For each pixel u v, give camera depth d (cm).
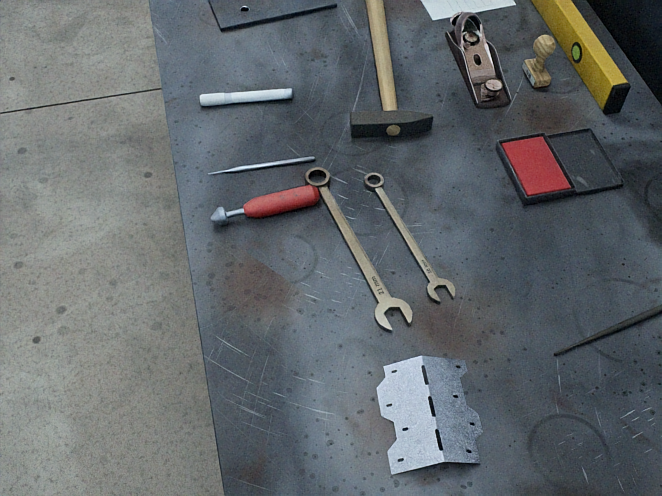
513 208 101.8
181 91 115.9
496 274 95.5
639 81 116.5
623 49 126.0
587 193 103.3
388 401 84.8
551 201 102.5
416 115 108.6
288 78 117.5
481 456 81.5
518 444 82.3
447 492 79.2
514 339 89.9
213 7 126.9
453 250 97.7
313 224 100.4
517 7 127.6
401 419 83.0
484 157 107.4
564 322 91.3
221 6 127.1
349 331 90.8
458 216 101.1
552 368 87.7
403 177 105.2
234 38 123.3
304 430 83.4
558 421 83.8
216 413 84.6
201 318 92.0
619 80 109.0
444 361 86.9
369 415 84.4
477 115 112.4
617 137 109.5
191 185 104.6
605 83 110.3
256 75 118.0
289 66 119.2
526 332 90.5
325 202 101.8
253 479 80.2
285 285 94.7
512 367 87.8
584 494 79.0
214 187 104.4
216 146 109.0
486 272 95.7
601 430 83.1
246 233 99.6
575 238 98.8
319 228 100.0
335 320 91.7
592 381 86.6
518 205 102.1
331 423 83.8
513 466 80.8
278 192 100.6
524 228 99.8
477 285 94.5
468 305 92.8
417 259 96.2
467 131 110.4
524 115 112.3
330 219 100.9
